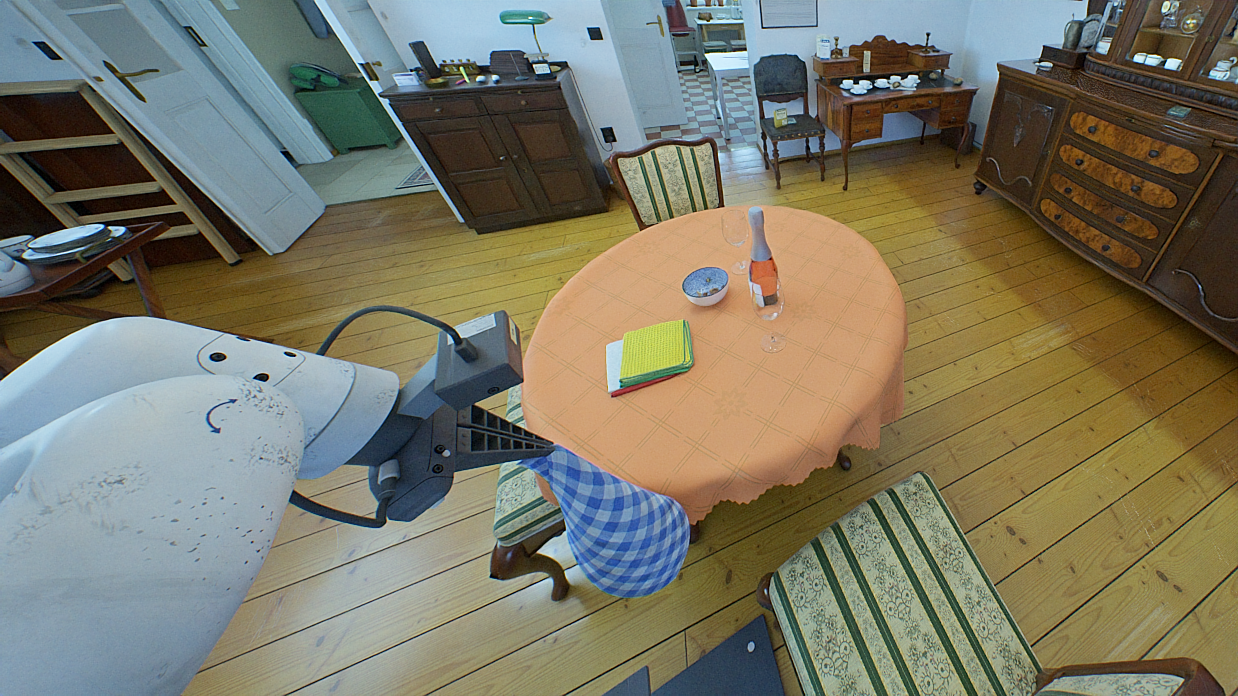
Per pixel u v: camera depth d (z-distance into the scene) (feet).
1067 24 8.670
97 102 6.183
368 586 3.825
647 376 2.971
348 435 0.901
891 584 2.797
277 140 10.833
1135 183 6.490
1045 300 7.380
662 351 3.137
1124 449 5.126
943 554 2.957
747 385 3.011
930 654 2.516
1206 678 1.549
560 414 2.772
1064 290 7.625
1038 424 5.373
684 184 6.014
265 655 3.437
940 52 11.358
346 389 0.911
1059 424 5.397
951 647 2.551
